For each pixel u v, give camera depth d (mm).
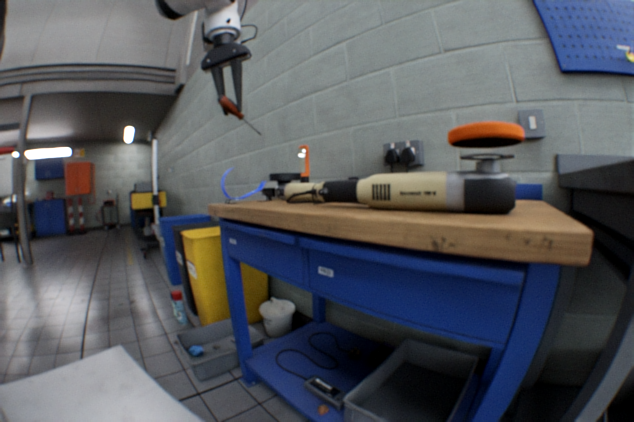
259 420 662
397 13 770
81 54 2048
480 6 519
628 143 229
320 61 1116
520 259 199
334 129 1096
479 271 244
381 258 351
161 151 4441
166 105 3621
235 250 768
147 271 2288
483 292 256
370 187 446
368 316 1022
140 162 5692
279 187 874
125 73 2636
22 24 997
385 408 562
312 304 1185
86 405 114
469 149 674
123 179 5375
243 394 803
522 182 552
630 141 220
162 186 4436
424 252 324
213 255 1236
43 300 1138
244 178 1743
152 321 1315
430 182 367
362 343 960
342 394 623
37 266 1806
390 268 366
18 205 1632
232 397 777
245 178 1732
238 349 870
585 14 204
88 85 2278
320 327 1124
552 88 421
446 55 673
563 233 159
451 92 689
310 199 754
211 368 892
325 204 637
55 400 93
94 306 1329
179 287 1945
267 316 1238
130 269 2294
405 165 828
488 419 210
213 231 1482
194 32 2856
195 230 1399
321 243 443
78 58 2030
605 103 277
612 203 166
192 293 1448
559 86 399
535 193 501
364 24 896
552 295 180
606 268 311
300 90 1241
